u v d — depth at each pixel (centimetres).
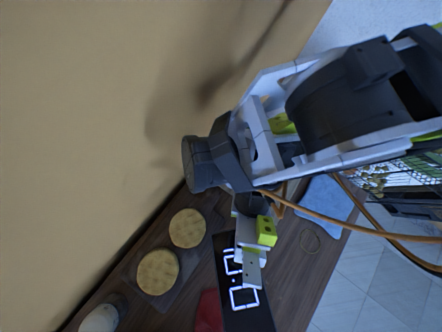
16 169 7.4
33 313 18.1
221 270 23.2
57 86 6.7
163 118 14.8
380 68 6.9
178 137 20.5
